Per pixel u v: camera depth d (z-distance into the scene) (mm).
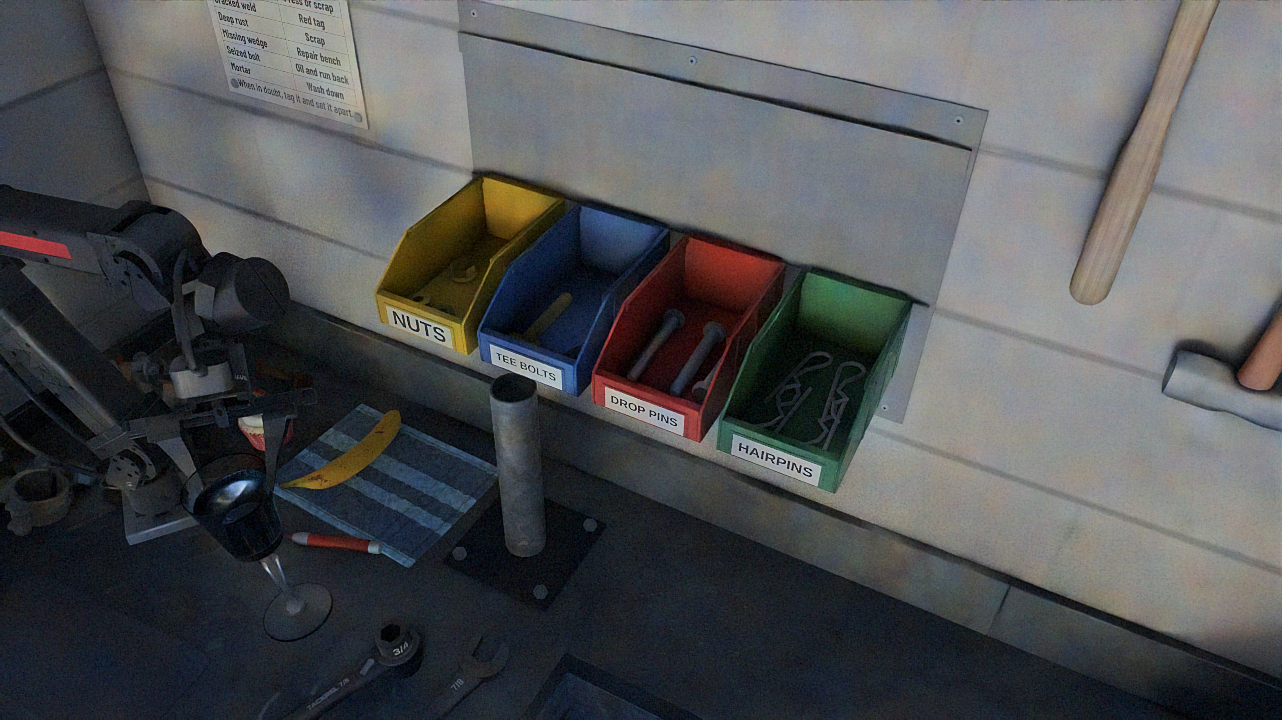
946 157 731
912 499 965
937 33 691
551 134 917
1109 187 645
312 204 1163
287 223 1210
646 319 867
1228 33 602
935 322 833
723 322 907
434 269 954
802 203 827
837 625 1014
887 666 976
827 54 741
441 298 931
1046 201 723
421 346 1222
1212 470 784
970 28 678
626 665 971
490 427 1227
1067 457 846
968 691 955
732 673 966
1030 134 700
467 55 909
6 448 1185
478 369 1192
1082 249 681
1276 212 648
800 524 1048
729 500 1082
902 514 984
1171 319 728
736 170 840
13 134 1129
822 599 1041
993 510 922
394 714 921
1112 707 942
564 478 1175
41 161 1172
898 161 759
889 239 806
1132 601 903
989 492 912
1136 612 909
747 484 1053
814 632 1007
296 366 1332
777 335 837
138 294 829
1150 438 795
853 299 842
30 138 1150
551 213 926
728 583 1055
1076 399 809
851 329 863
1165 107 602
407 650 931
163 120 1213
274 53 1038
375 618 1008
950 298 812
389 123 1018
